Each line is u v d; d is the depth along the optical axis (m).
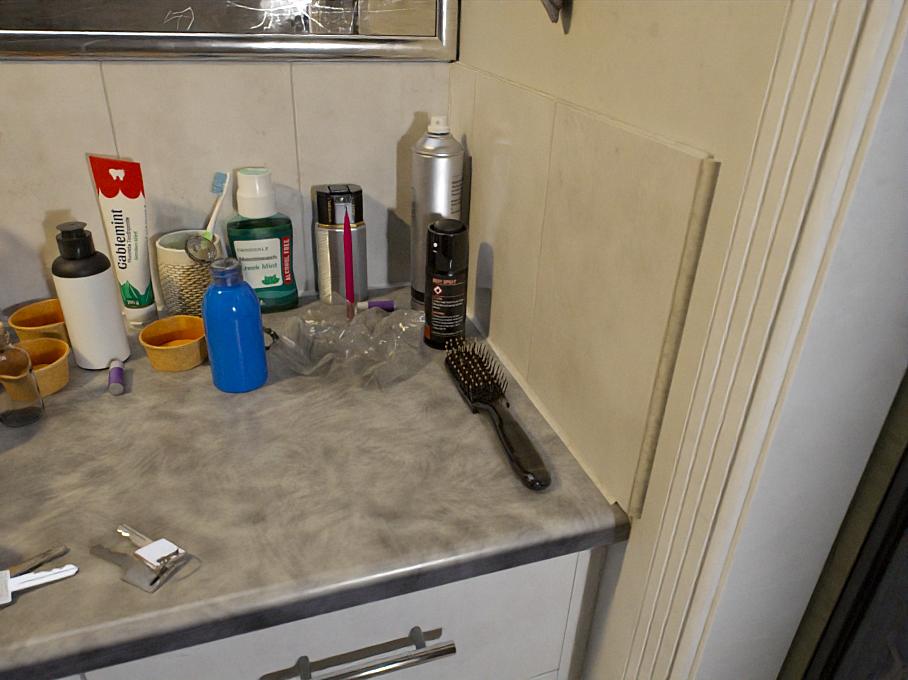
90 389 0.687
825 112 0.321
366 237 0.900
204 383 0.706
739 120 0.391
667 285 0.461
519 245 0.697
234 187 0.815
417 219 0.819
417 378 0.731
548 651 0.654
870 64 0.301
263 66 0.764
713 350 0.411
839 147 0.319
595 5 0.522
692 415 0.438
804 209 0.342
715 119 0.410
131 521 0.527
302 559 0.499
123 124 0.745
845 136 0.316
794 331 0.366
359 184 0.864
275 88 0.778
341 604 0.494
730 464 0.421
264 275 0.829
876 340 0.385
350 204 0.827
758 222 0.368
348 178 0.855
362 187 0.867
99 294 0.687
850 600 0.475
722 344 0.405
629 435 0.532
